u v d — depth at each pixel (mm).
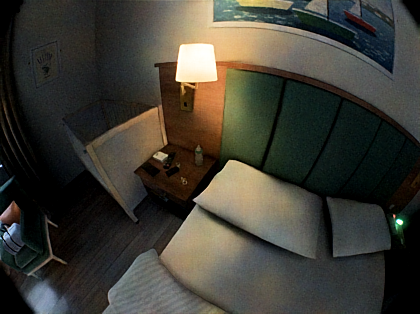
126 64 970
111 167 732
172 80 840
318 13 296
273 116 657
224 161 972
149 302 249
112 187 750
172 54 763
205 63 482
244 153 861
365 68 310
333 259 370
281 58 533
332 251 408
